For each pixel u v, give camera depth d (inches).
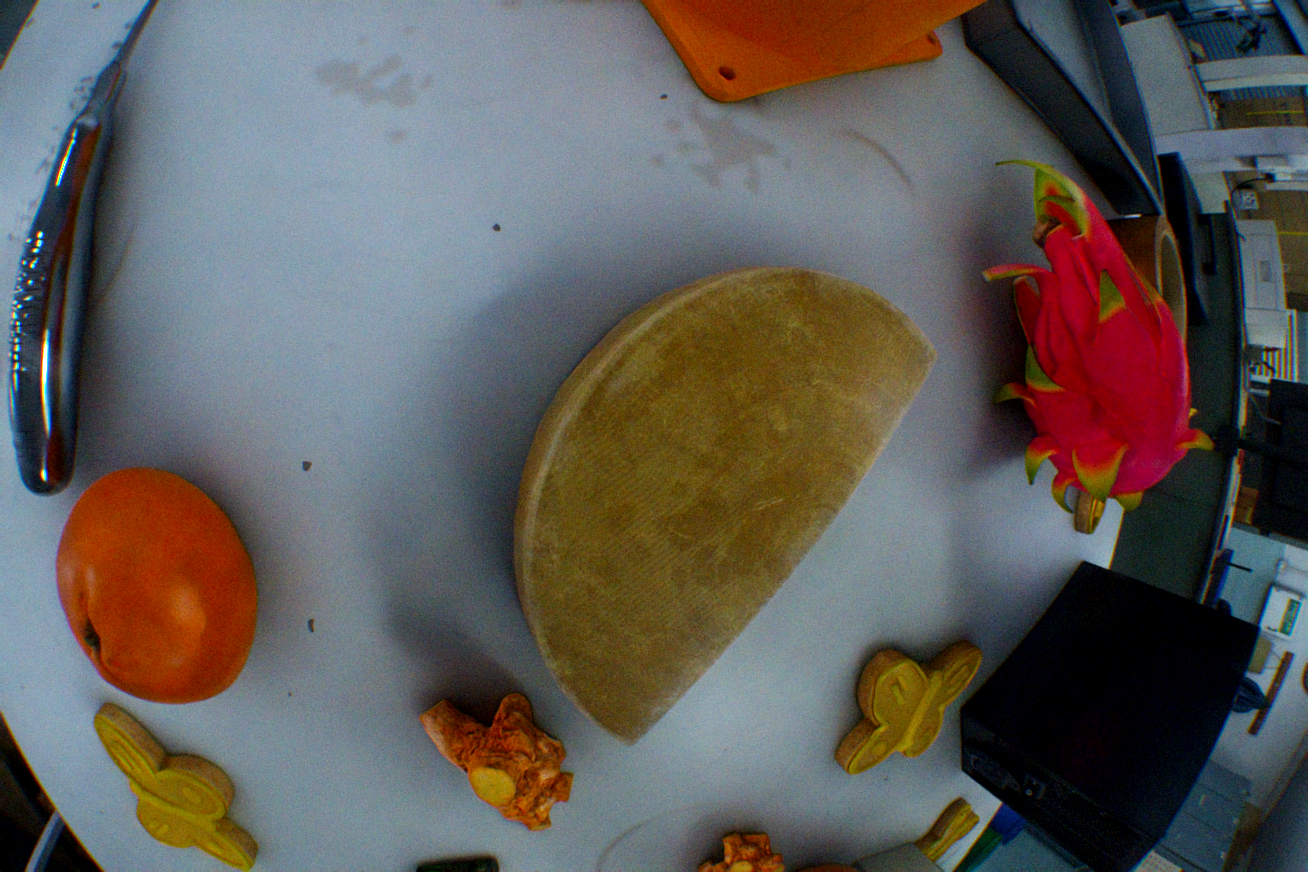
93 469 3.01
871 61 4.87
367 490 4.27
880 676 6.39
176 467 3.49
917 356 4.75
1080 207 4.98
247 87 3.06
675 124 4.65
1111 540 10.16
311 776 4.32
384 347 4.14
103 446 3.06
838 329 4.38
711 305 3.98
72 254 2.13
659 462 3.95
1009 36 5.04
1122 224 6.94
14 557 2.31
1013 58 5.53
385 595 4.45
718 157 4.86
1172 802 3.10
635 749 5.68
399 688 4.60
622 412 3.83
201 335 3.44
